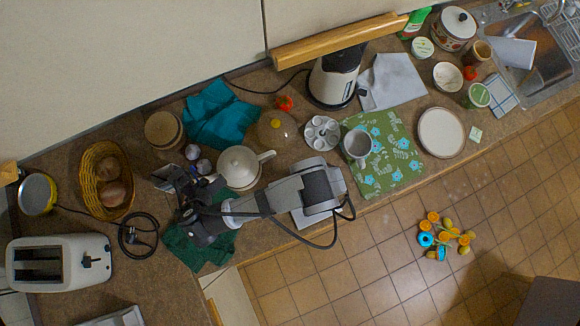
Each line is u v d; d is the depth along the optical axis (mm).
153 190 905
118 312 778
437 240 1704
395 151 956
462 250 1681
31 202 844
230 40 326
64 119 317
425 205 1787
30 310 764
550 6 1172
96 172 913
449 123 980
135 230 871
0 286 690
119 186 854
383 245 1721
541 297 1265
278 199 485
